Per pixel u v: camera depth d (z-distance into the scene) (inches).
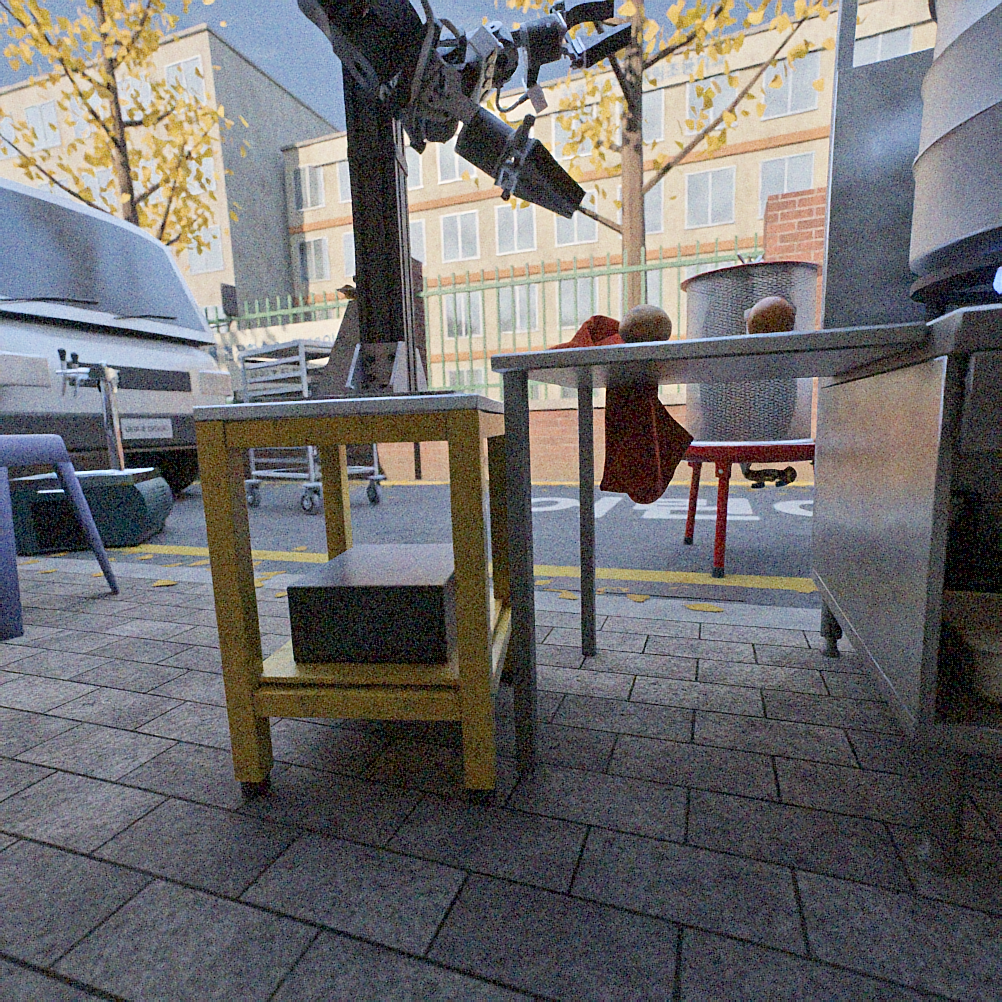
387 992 17.85
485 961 18.72
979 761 28.54
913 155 36.67
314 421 24.47
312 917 20.65
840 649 42.42
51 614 57.97
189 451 171.97
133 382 137.21
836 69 37.76
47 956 19.77
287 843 24.39
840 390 34.03
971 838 23.52
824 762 28.74
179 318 155.08
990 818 24.63
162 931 20.40
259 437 24.81
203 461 25.15
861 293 38.64
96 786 28.96
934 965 18.32
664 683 38.05
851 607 30.53
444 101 24.75
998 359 17.73
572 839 24.04
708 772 28.26
